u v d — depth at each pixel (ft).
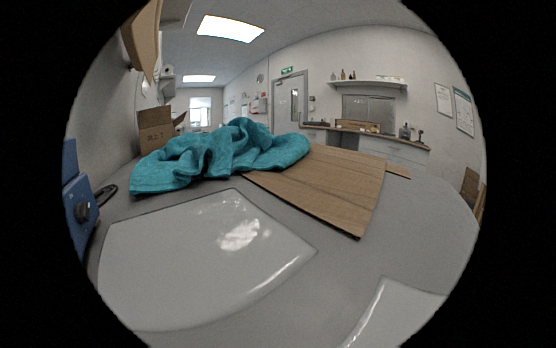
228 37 5.081
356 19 2.250
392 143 3.178
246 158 0.664
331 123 6.586
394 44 1.990
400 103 3.382
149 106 2.274
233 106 14.968
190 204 0.366
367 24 2.246
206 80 12.399
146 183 0.367
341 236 0.256
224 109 17.277
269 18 3.607
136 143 1.465
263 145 0.826
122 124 0.852
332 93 5.944
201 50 5.878
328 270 0.180
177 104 13.180
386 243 0.203
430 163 2.817
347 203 0.366
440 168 2.348
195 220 0.299
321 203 0.373
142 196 0.369
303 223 0.311
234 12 2.758
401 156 2.999
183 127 14.164
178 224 0.272
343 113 6.004
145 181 0.368
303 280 0.167
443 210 0.204
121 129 0.840
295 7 2.561
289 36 5.467
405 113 3.350
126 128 1.003
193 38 4.088
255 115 11.810
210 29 3.742
